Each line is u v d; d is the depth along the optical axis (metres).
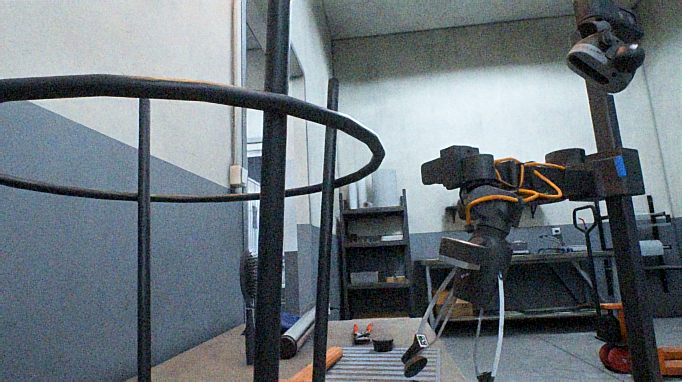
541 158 5.116
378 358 0.812
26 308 0.572
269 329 0.238
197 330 1.095
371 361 0.792
